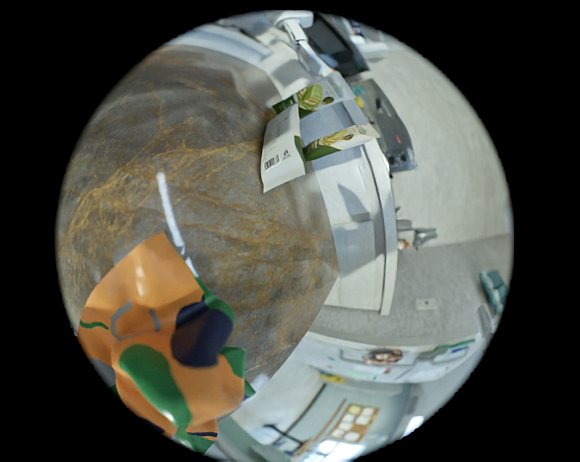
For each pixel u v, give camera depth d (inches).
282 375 41.12
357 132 6.60
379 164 10.24
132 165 1.99
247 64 5.61
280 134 5.72
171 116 2.67
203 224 4.55
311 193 11.77
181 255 3.78
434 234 13.66
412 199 23.70
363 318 18.28
